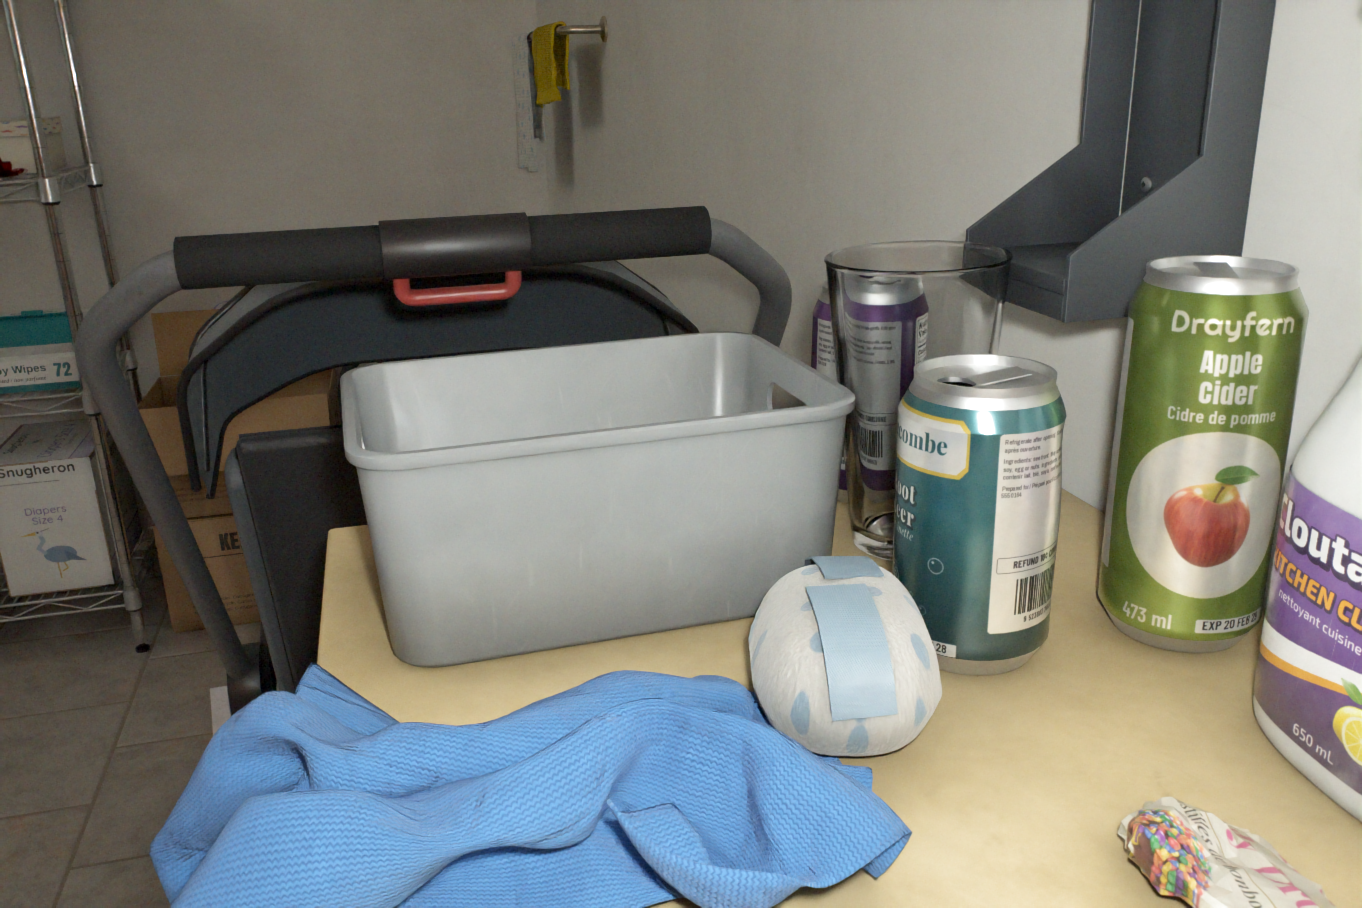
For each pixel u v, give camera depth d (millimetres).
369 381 577
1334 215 474
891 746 394
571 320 1201
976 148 750
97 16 2348
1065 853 361
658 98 1561
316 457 883
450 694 464
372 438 581
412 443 594
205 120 2458
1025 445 427
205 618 1042
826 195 1011
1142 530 467
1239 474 444
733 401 634
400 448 593
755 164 1192
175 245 676
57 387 2226
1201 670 465
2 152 2197
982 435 426
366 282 862
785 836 327
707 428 473
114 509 2271
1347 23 458
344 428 478
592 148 2074
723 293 1358
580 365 609
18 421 2554
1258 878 326
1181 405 442
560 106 2371
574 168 2286
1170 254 514
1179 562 460
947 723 434
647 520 484
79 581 2344
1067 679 462
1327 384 487
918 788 395
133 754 2016
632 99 1715
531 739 349
